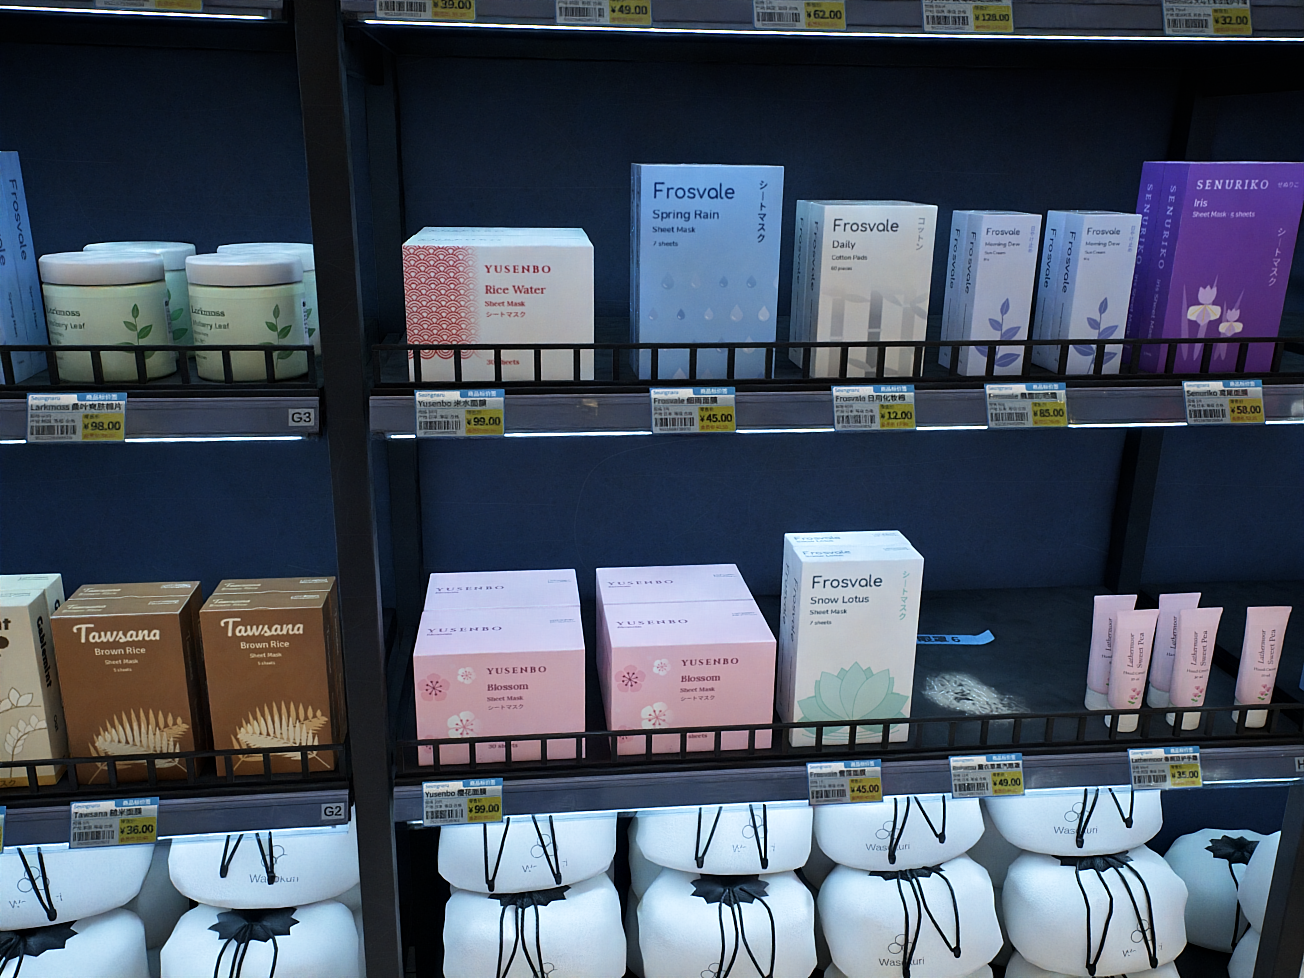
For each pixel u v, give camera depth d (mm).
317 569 1328
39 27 1102
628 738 1024
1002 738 1069
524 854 1133
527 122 1205
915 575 1008
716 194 885
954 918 1168
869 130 1248
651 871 1285
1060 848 1220
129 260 868
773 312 919
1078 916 1184
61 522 1278
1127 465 1394
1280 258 957
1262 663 1079
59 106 1151
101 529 1285
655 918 1155
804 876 1389
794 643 1027
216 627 947
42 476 1260
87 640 936
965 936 1169
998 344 930
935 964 1172
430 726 997
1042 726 1093
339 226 834
